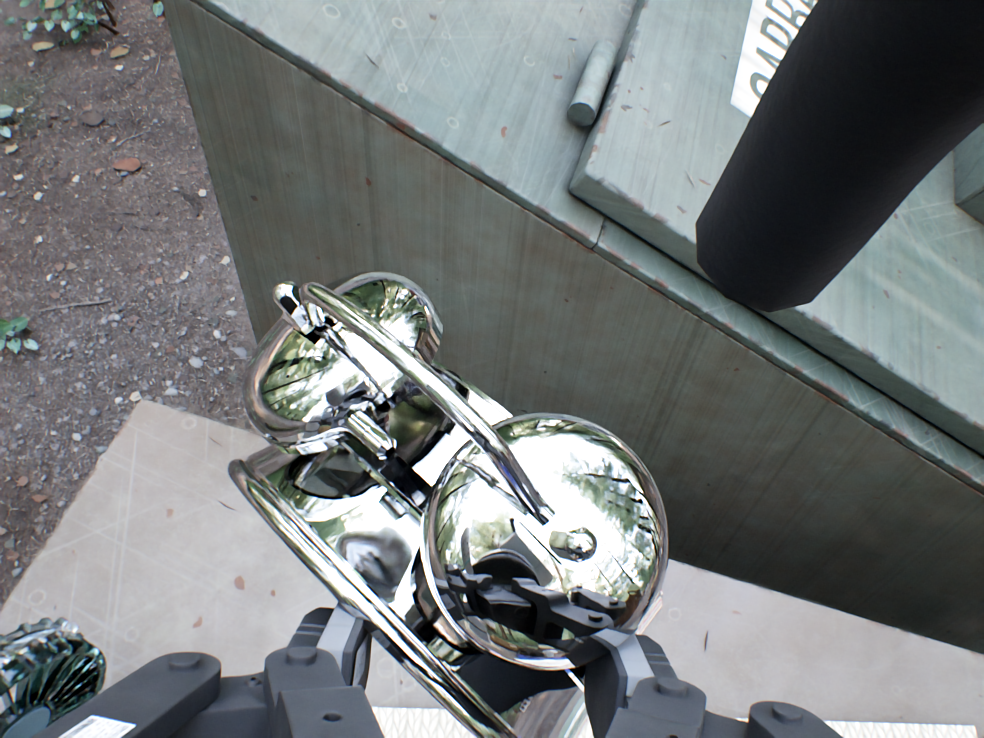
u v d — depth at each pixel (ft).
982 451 1.869
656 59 1.846
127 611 1.592
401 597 0.567
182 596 1.615
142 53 7.602
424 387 0.464
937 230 2.079
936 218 2.102
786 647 1.624
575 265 1.697
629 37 1.874
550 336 1.899
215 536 1.688
